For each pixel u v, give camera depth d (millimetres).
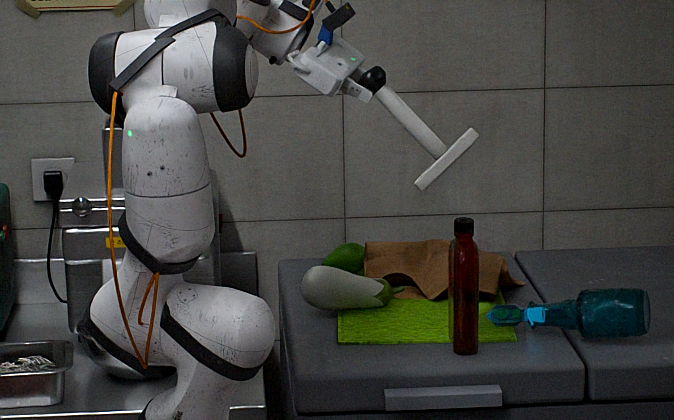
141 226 2095
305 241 3368
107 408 2756
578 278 3089
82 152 3296
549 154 3360
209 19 2169
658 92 3345
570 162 3367
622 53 3322
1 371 2805
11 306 3216
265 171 3329
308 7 2601
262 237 3360
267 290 3386
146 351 2149
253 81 2132
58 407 2765
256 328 2113
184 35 2125
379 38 3283
